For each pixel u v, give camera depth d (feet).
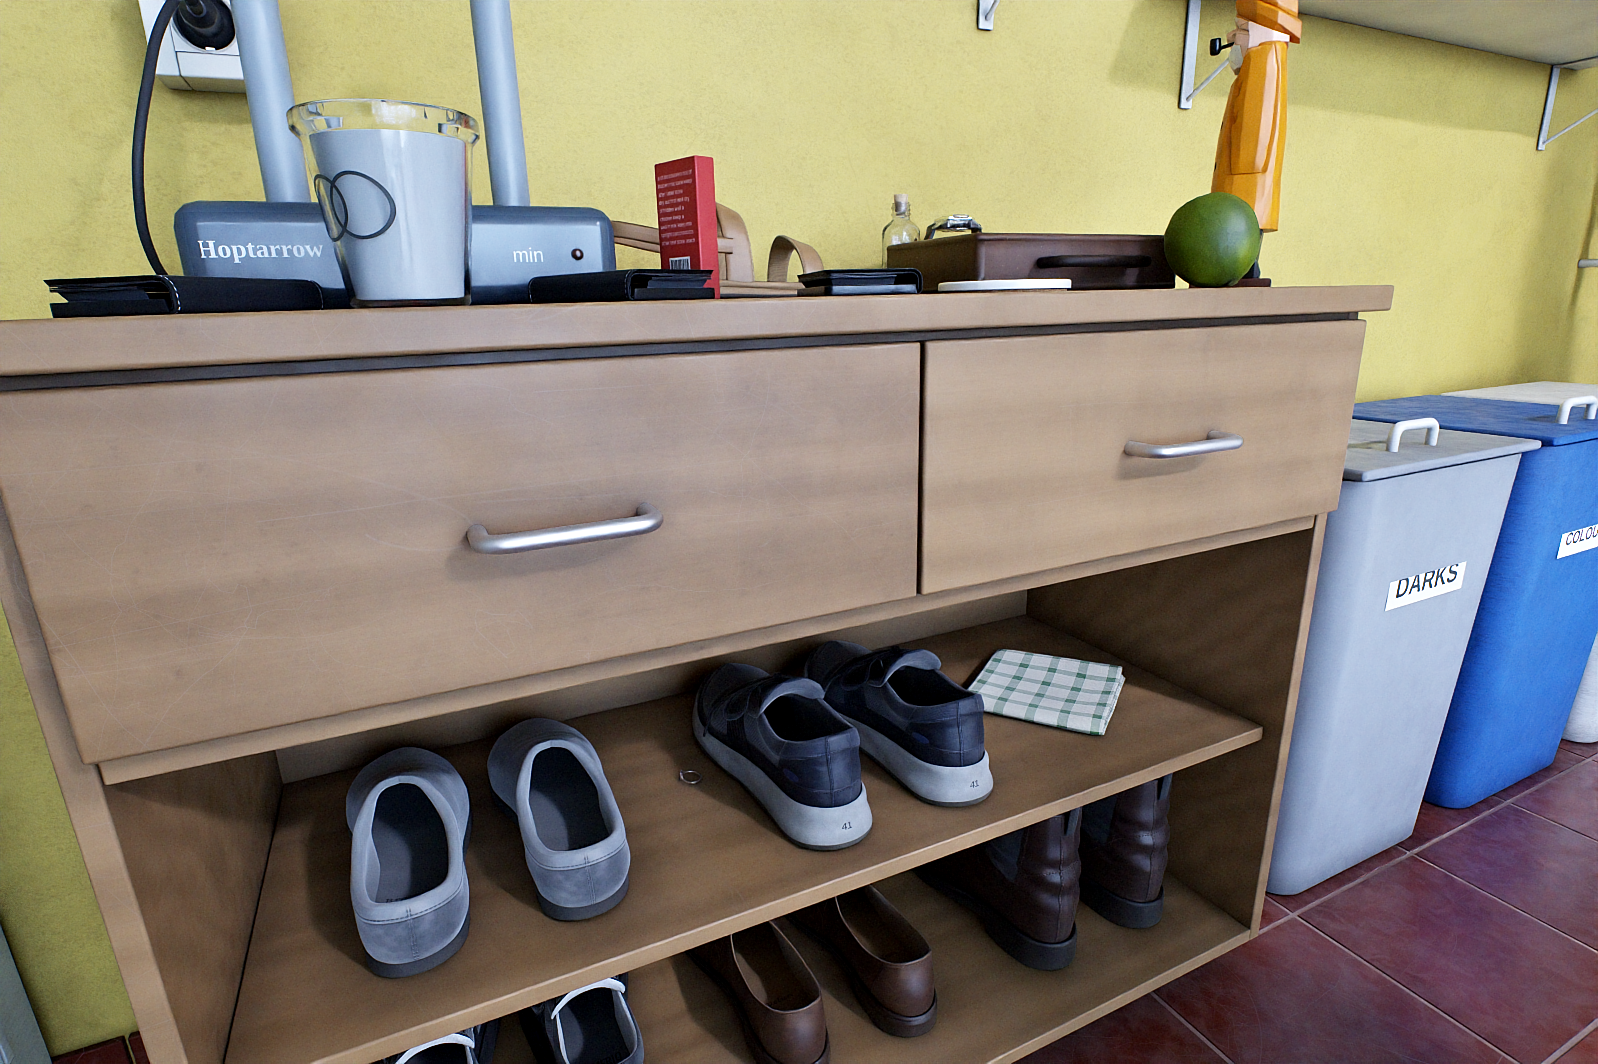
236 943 1.863
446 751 2.785
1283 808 3.346
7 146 2.030
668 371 1.472
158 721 1.257
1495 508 3.291
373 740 2.709
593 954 1.891
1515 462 3.261
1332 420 2.346
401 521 1.340
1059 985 2.753
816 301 1.542
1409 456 3.033
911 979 2.523
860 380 1.646
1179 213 2.157
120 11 2.061
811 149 2.936
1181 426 2.080
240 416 1.208
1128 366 1.951
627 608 1.548
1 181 2.041
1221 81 3.682
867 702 2.666
